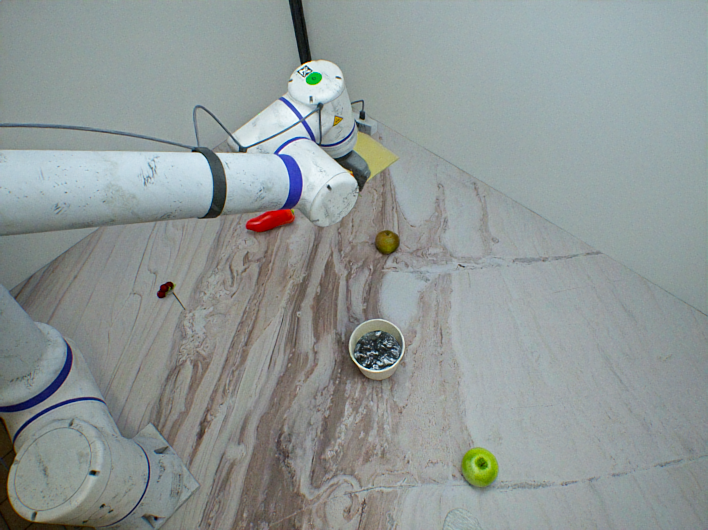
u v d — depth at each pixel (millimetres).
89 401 811
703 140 838
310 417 1017
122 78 1151
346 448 978
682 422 967
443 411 1010
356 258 1242
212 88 1371
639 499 893
